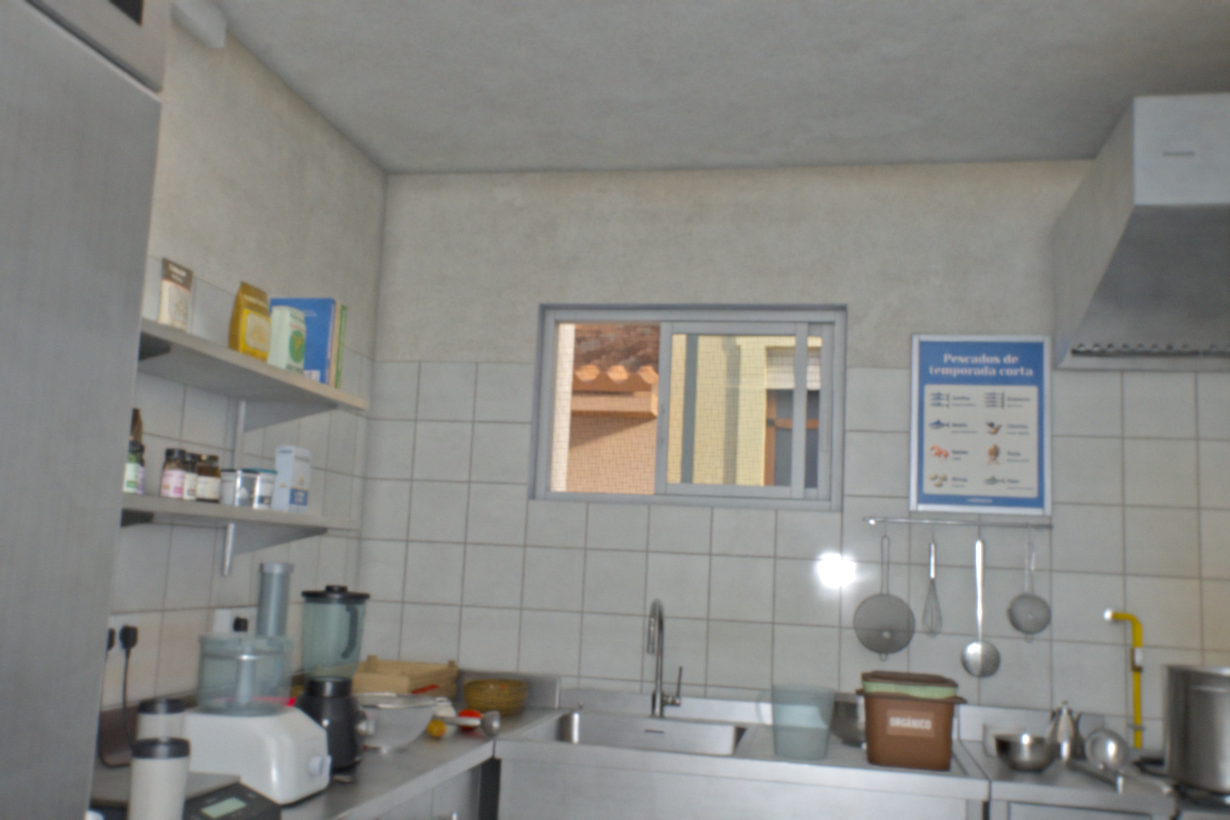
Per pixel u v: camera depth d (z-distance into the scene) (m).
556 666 3.612
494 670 3.648
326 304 2.944
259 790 2.037
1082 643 3.330
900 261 3.581
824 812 2.742
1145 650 3.297
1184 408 3.366
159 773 1.594
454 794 2.703
